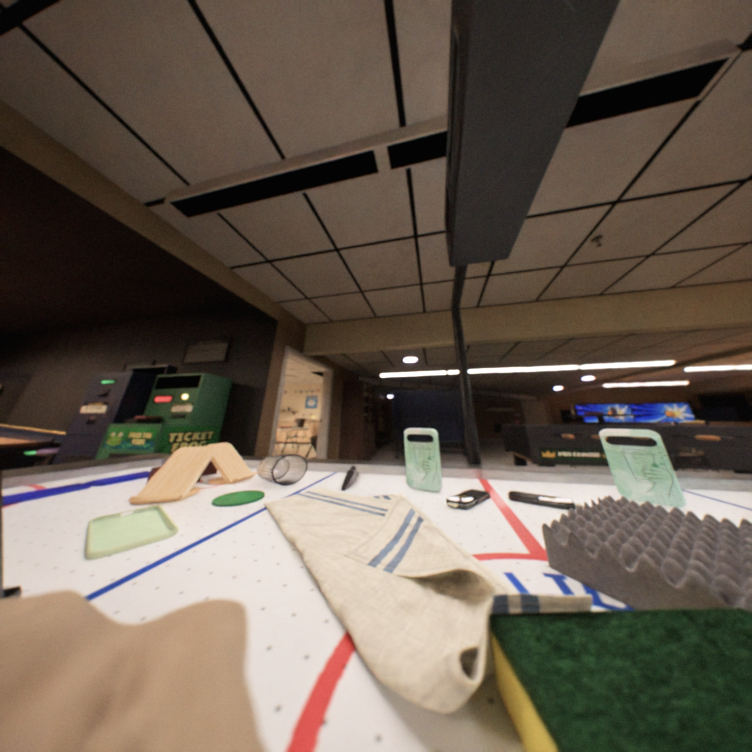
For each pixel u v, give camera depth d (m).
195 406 1.924
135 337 3.007
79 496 0.425
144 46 0.810
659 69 0.814
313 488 0.472
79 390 2.894
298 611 0.166
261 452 2.170
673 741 0.078
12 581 0.198
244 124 1.024
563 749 0.077
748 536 0.204
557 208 1.431
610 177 1.250
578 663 0.102
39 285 2.343
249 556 0.235
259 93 0.927
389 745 0.098
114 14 0.747
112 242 1.783
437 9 0.739
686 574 0.154
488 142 0.229
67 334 3.364
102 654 0.072
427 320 2.776
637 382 7.552
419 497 0.415
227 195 1.252
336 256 1.844
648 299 2.316
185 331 2.838
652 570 0.165
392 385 5.510
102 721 0.055
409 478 0.482
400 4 0.730
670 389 8.335
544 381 5.905
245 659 0.064
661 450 0.384
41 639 0.065
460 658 0.117
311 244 1.718
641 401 8.402
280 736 0.100
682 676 0.097
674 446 1.586
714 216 1.490
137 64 0.851
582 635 0.116
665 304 2.267
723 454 1.519
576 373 4.921
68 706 0.060
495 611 0.130
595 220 1.518
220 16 0.751
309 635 0.148
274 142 1.094
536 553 0.239
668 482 0.372
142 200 1.374
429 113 0.988
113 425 1.788
